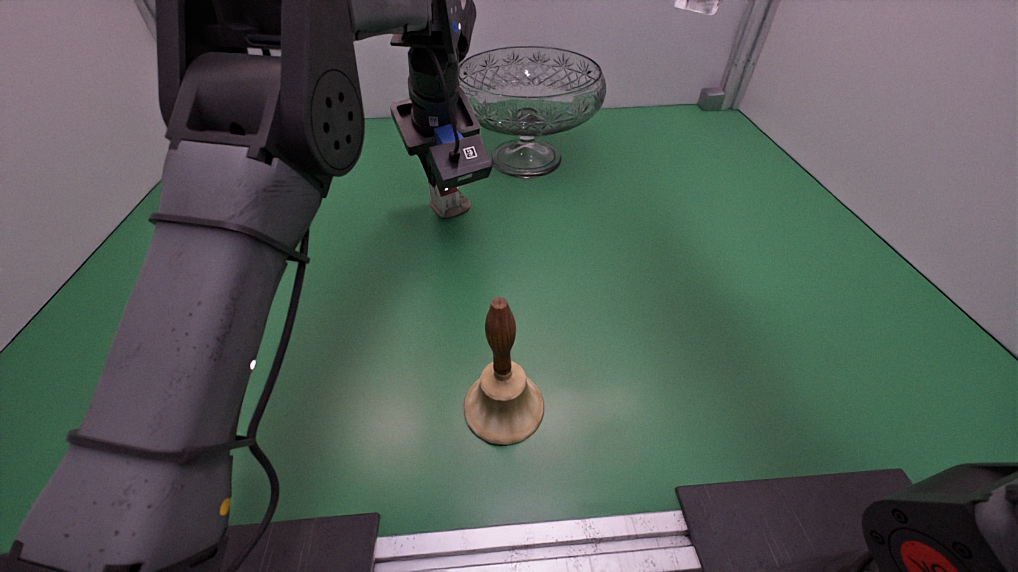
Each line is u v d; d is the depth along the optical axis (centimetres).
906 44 57.7
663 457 40.3
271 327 51.9
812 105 74.0
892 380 46.0
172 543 18.6
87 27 63.6
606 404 44.2
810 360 47.8
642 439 41.6
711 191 71.9
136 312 20.1
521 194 71.8
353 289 56.4
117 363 19.5
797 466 39.6
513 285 56.6
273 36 24.3
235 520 36.9
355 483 38.9
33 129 55.0
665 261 59.7
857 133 65.7
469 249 61.9
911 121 57.6
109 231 65.0
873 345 49.2
